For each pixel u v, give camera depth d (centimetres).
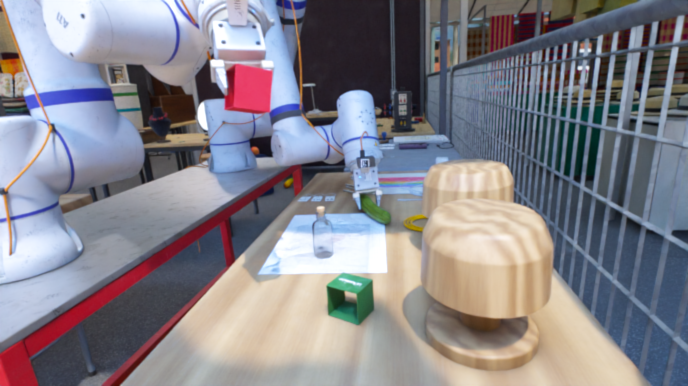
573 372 43.1
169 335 54.3
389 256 75.0
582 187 73.5
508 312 40.2
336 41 486.6
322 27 484.0
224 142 151.3
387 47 480.2
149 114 419.9
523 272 39.3
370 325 53.8
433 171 70.3
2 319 56.8
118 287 71.8
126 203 116.5
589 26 66.6
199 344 51.9
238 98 45.8
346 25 479.8
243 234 303.7
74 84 77.3
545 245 40.9
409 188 120.5
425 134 254.5
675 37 47.9
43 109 72.7
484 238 39.8
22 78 517.3
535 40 93.8
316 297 61.9
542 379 42.4
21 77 518.6
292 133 103.6
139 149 89.3
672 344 49.2
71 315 62.1
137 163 90.2
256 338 52.5
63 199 135.5
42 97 75.9
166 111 430.5
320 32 486.0
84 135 79.0
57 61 76.4
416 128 282.5
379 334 51.7
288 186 435.9
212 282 184.8
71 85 77.0
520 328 48.0
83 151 78.0
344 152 101.5
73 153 76.3
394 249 78.0
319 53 493.6
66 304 61.0
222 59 49.7
